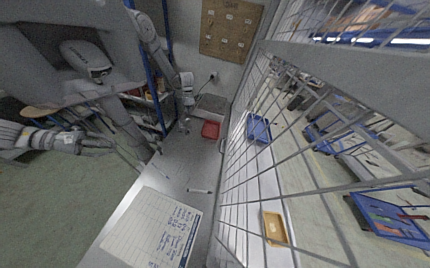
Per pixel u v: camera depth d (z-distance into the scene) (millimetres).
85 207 970
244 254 327
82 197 1016
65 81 296
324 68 103
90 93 344
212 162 542
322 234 1168
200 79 924
